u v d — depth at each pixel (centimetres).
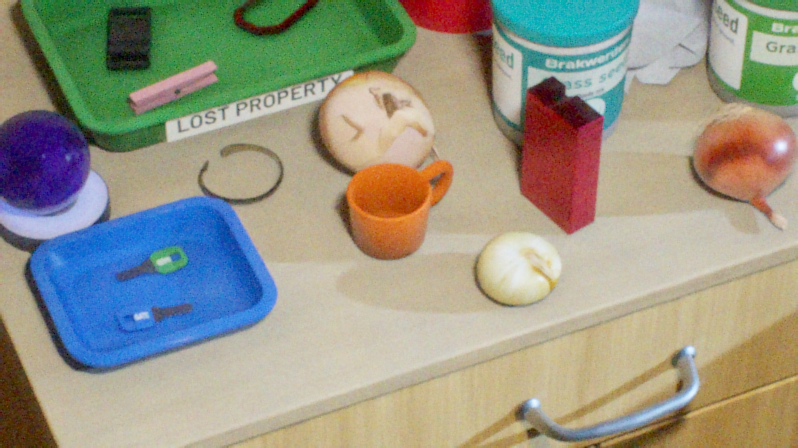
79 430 151.2
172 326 157.5
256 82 176.0
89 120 167.3
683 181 168.8
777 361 173.8
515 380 161.6
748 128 163.0
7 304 159.5
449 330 157.9
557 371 163.0
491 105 174.8
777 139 162.9
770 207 165.6
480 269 158.7
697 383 165.8
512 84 167.3
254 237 164.4
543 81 161.1
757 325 169.6
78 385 154.1
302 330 157.8
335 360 155.8
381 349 156.6
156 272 161.1
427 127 166.1
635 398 169.2
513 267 157.5
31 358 155.8
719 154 163.1
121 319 157.6
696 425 174.9
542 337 159.0
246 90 169.8
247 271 159.7
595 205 164.4
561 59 163.4
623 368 166.1
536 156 163.4
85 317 158.1
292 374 154.9
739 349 170.7
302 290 160.6
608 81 166.5
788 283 167.7
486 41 180.3
